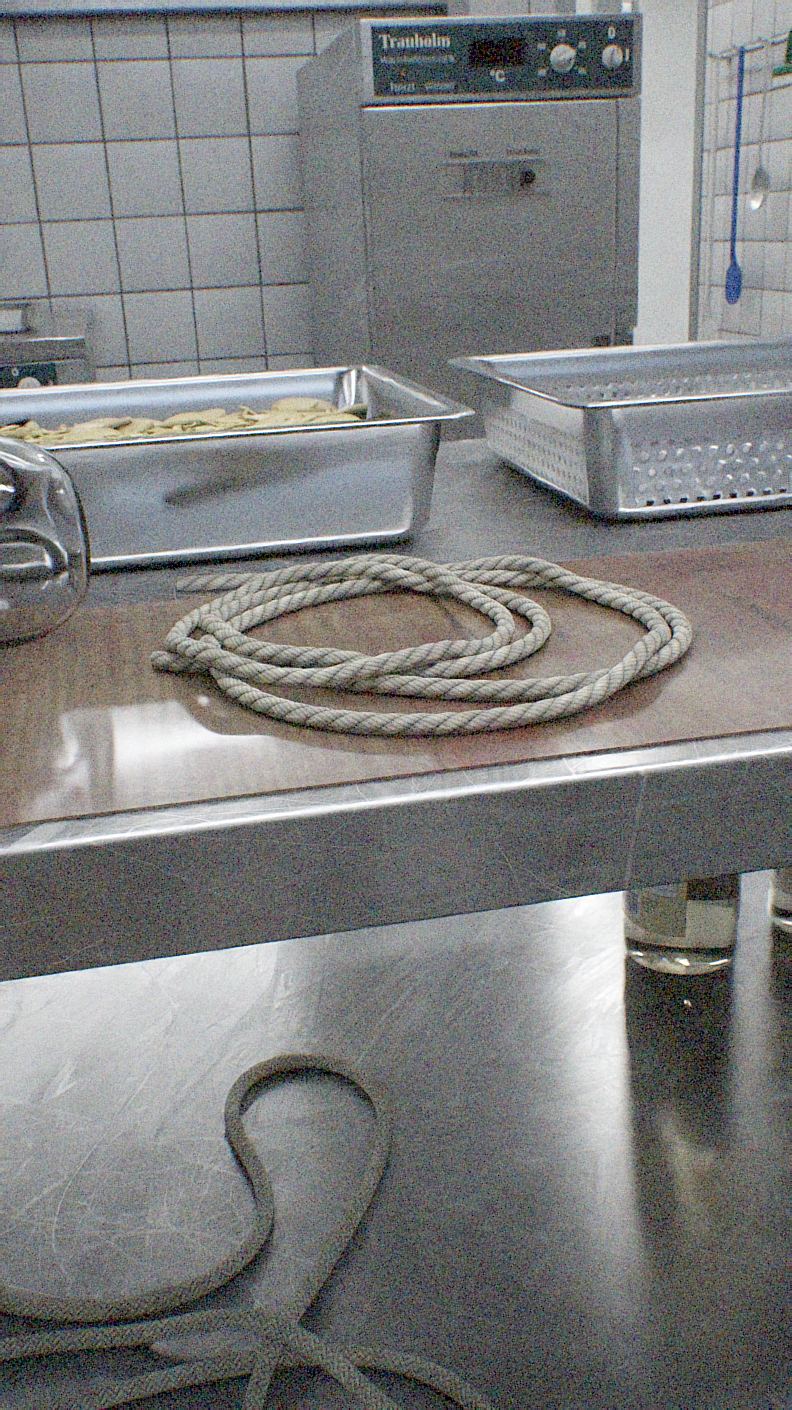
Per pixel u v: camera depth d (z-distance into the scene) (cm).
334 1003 91.1
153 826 35.2
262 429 58.9
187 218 281.5
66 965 35.7
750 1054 83.4
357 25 202.8
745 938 96.6
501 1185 73.2
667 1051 84.1
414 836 36.6
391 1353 61.5
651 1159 74.6
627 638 48.3
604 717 40.8
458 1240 69.4
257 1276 67.7
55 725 42.5
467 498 74.7
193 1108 80.9
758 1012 87.7
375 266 213.8
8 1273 68.7
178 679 46.3
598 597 52.4
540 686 42.3
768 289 434.1
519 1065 83.5
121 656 49.2
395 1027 88.0
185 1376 61.0
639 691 42.9
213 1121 79.6
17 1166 76.6
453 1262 68.0
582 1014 88.4
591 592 52.6
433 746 39.3
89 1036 88.7
